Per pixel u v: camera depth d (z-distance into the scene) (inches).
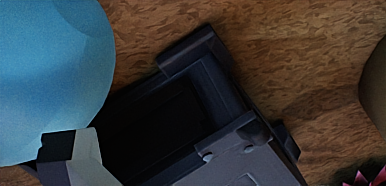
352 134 18.35
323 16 14.66
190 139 12.86
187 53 13.47
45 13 9.79
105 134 13.57
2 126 9.94
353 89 16.93
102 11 10.51
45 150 8.77
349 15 14.95
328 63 15.85
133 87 14.06
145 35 13.19
